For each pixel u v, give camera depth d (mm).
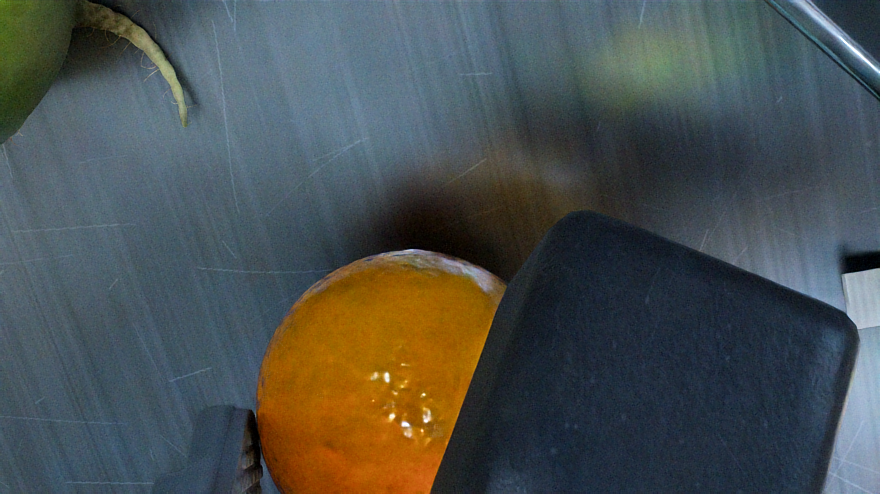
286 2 264
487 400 88
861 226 253
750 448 87
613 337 88
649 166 259
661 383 87
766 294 90
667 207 261
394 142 271
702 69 248
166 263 297
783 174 252
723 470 86
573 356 87
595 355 87
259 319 297
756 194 255
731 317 89
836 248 256
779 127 249
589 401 86
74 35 279
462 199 272
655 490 85
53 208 299
